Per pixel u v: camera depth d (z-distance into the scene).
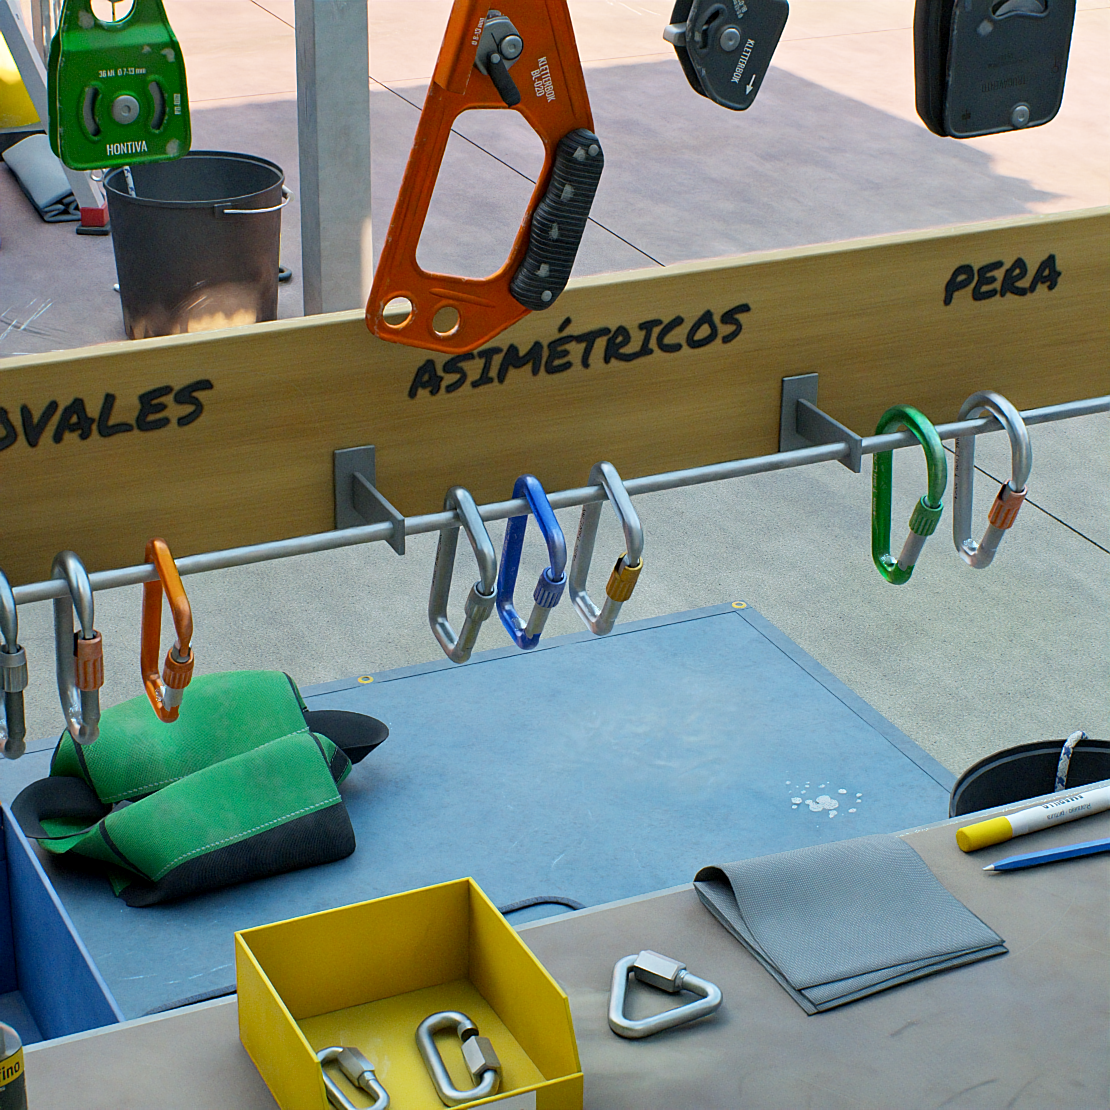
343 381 1.392
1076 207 5.537
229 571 3.809
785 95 6.366
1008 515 1.523
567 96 1.319
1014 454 1.504
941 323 1.551
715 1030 1.518
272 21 7.017
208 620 3.659
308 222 4.475
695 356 1.484
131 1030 1.511
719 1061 1.490
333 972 1.512
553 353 1.441
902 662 3.567
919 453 4.261
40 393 1.319
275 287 4.697
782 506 4.054
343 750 3.180
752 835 3.135
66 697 1.352
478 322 1.359
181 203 4.484
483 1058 1.451
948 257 1.534
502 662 3.548
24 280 5.007
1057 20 1.414
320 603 3.714
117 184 4.689
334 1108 1.439
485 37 1.268
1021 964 1.585
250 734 3.168
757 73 1.347
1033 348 1.590
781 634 3.635
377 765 3.282
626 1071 1.480
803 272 1.493
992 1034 1.518
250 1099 1.452
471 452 1.444
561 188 1.327
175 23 6.981
